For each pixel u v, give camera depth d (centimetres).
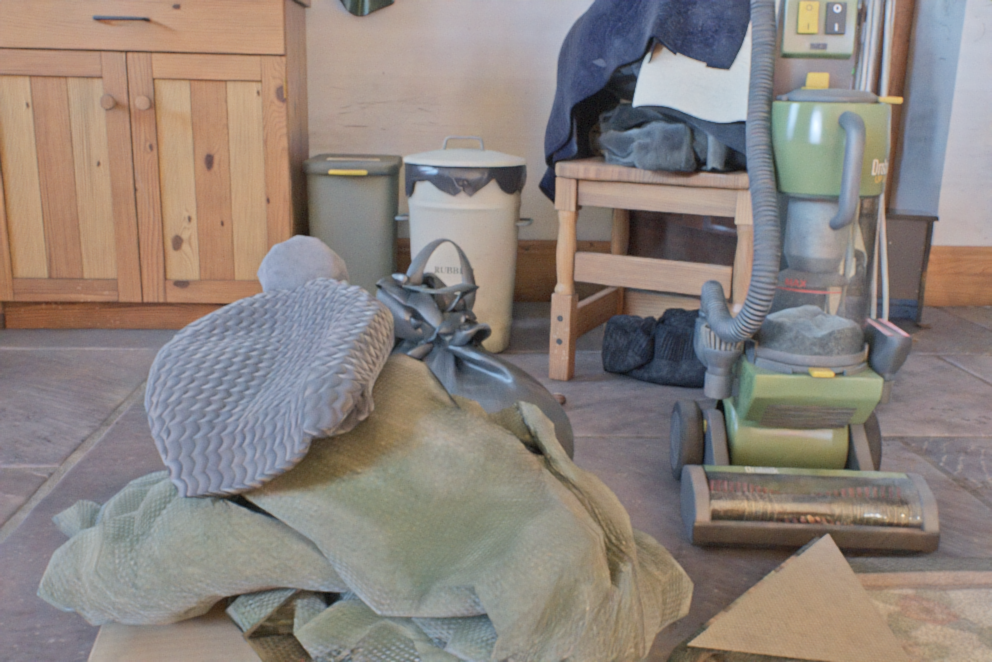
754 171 123.3
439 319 100.7
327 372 48.7
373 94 265.2
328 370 48.9
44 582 55.3
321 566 51.4
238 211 230.1
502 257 218.8
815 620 104.1
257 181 228.6
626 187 189.8
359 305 56.0
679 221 275.9
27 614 110.1
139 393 190.4
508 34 263.6
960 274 286.9
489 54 264.6
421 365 56.3
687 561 126.2
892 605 114.0
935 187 285.1
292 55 232.2
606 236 279.2
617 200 191.2
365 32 261.1
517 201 219.6
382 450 51.6
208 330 60.4
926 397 199.0
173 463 51.5
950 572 122.4
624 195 190.3
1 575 118.7
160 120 223.8
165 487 57.4
